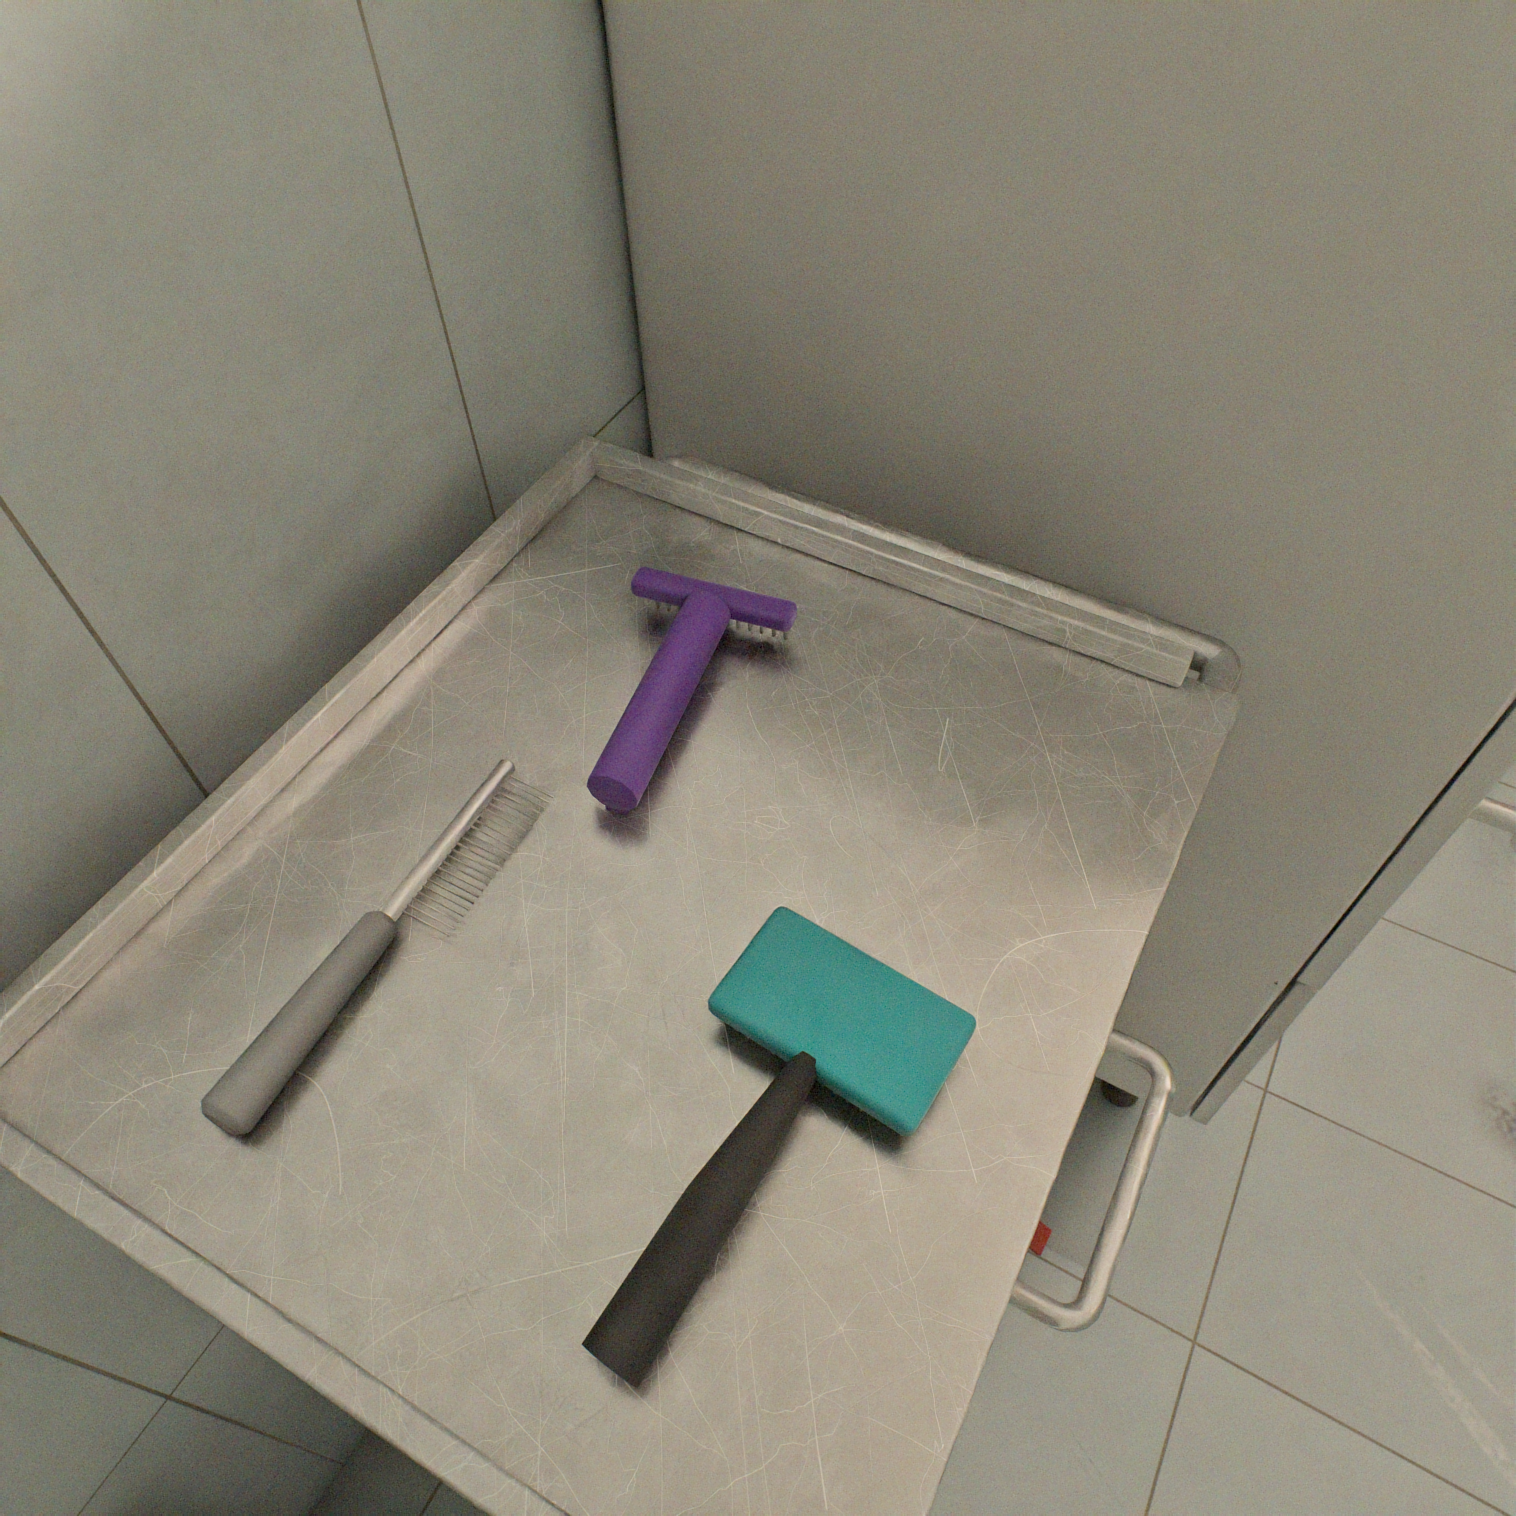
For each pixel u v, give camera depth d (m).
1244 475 0.644
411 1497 1.094
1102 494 0.699
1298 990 0.958
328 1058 0.460
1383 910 0.841
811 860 0.515
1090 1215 1.244
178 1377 0.796
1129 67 0.528
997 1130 0.439
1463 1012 1.386
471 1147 0.437
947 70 0.568
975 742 0.556
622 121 0.680
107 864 0.563
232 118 0.473
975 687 0.578
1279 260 0.555
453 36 0.559
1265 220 0.545
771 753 0.553
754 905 0.501
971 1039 0.462
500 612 0.614
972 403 0.698
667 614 0.612
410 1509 1.088
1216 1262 1.214
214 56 0.456
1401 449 0.591
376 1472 1.107
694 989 0.477
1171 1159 1.280
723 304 0.738
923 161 0.606
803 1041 0.438
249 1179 0.431
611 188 0.714
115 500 0.491
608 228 0.727
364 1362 0.393
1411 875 0.803
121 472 0.488
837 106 0.608
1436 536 0.615
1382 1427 1.123
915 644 0.597
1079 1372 1.152
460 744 0.558
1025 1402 1.136
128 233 0.452
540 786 0.542
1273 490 0.641
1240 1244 1.225
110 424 0.475
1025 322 0.643
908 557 0.608
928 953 0.486
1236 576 0.693
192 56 0.449
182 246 0.474
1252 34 0.496
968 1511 1.083
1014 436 0.700
